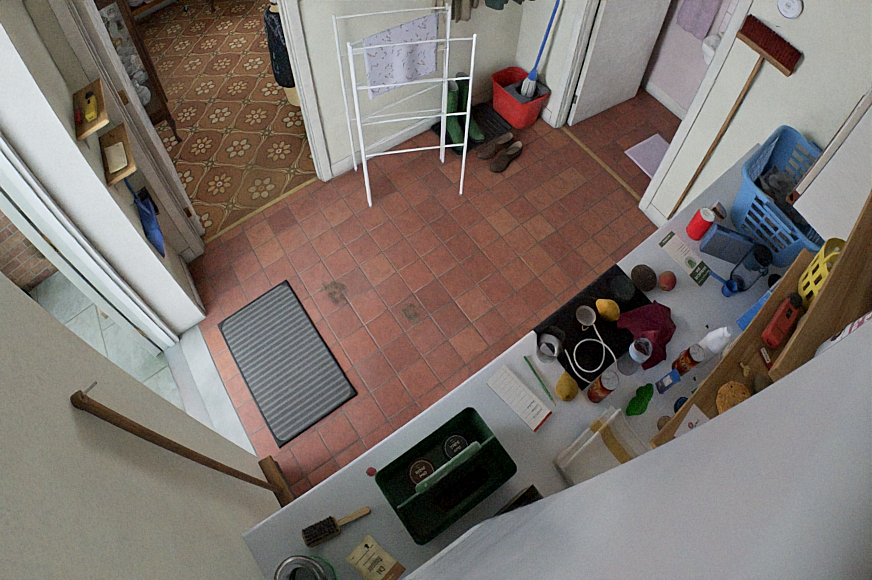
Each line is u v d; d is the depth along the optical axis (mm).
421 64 2140
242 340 2283
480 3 2446
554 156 2927
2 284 532
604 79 2845
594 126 3090
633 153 2962
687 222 1540
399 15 2200
